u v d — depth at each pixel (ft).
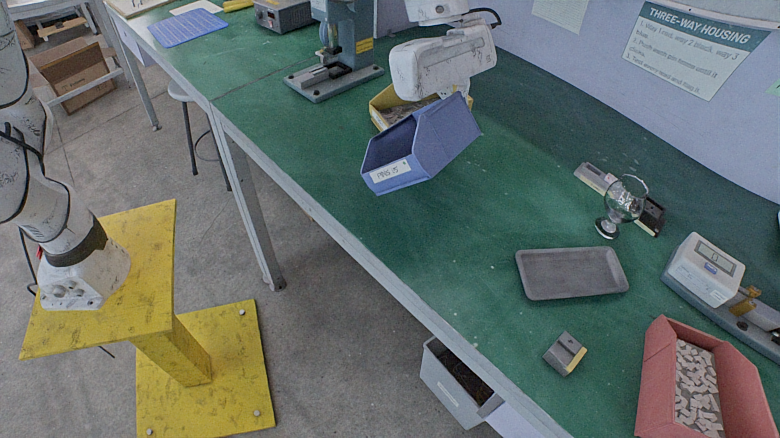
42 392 3.677
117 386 3.795
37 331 2.090
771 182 2.100
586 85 2.870
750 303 1.473
